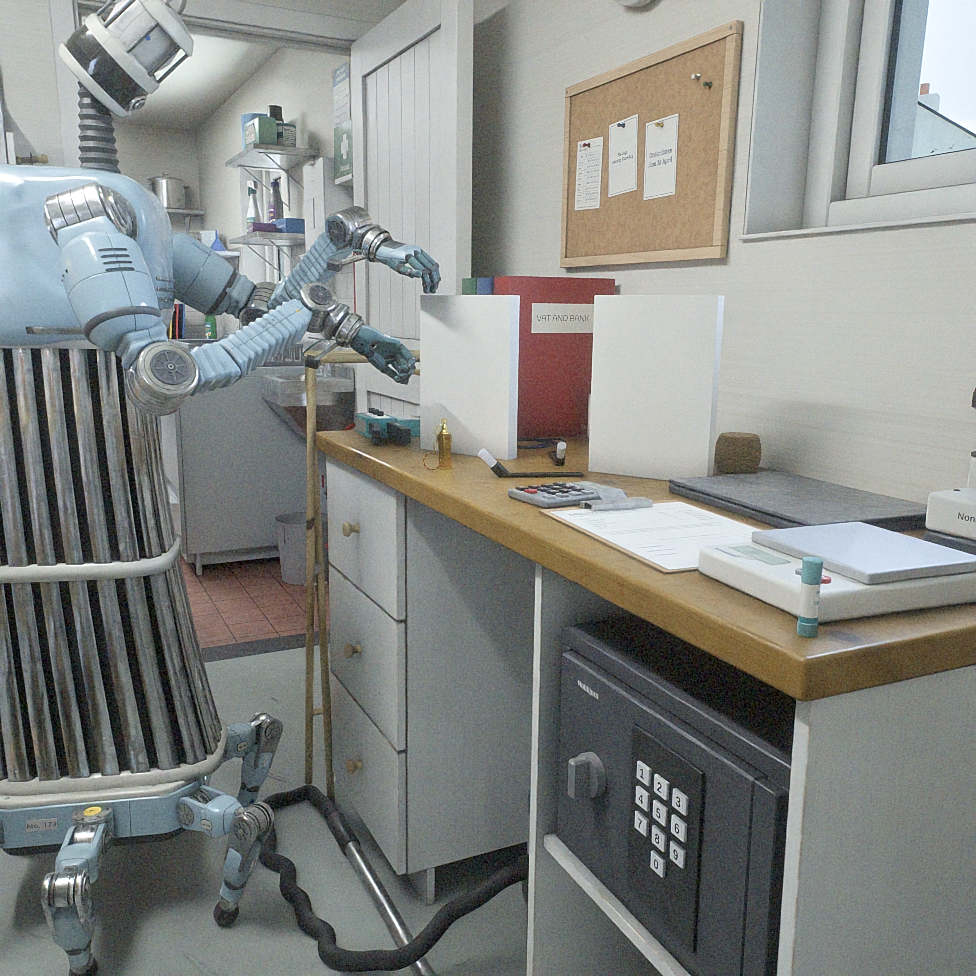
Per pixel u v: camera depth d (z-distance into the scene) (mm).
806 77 1663
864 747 819
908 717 837
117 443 1635
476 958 1709
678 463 1502
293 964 1690
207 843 2057
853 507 1235
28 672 1676
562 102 2190
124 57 1554
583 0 2082
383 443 1884
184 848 2039
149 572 1688
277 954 1715
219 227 6093
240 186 5440
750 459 1585
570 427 2027
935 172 1506
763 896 870
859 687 787
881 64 1588
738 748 906
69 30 2576
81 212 1412
